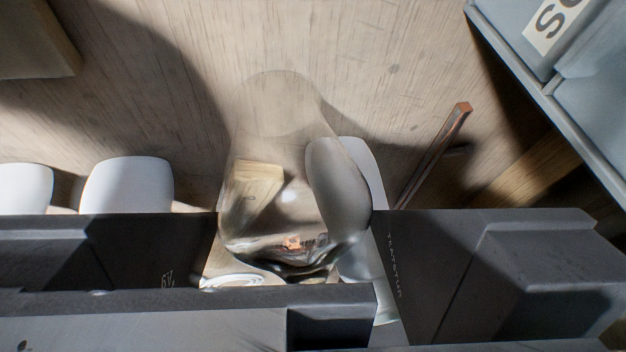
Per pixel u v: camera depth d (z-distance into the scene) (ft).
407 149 0.884
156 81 0.527
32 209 0.586
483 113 0.804
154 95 0.551
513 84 0.726
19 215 0.195
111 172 0.645
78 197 0.769
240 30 0.479
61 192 0.738
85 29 0.432
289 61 0.546
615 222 0.801
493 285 0.201
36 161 0.634
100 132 0.601
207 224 0.449
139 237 0.253
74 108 0.541
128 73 0.504
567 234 0.208
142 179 0.646
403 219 0.364
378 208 0.666
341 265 0.610
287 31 0.496
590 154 0.350
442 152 0.862
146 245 0.265
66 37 0.425
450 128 0.776
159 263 0.290
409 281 0.346
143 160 0.672
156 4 0.423
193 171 0.771
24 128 0.557
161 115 0.594
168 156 0.703
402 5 0.496
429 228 0.294
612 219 0.811
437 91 0.693
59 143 0.604
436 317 0.280
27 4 0.360
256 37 0.494
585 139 0.360
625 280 0.176
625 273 0.180
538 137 0.980
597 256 0.191
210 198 0.902
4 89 0.485
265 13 0.464
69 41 0.432
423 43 0.570
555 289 0.174
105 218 0.208
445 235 0.262
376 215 0.485
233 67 0.534
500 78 0.698
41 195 0.607
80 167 0.676
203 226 0.429
